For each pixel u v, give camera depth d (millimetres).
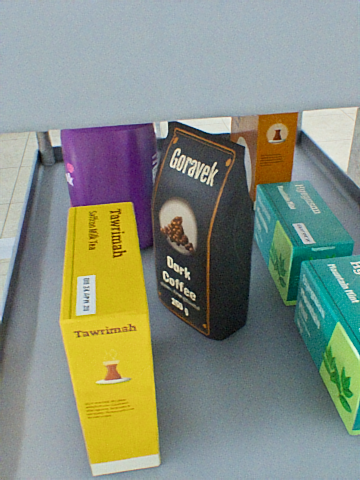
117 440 342
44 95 149
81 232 356
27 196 668
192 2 142
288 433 387
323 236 483
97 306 290
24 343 473
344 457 370
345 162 1990
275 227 516
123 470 362
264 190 563
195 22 145
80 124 157
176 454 375
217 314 449
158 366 446
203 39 148
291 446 378
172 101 156
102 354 298
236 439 384
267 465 366
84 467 367
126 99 154
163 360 452
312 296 433
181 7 142
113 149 520
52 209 682
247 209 412
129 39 144
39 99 150
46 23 139
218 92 157
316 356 436
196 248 422
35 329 489
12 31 139
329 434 386
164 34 145
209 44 149
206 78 154
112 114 155
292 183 575
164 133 2281
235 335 476
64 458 374
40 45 142
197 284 442
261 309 506
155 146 547
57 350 465
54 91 149
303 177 746
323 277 431
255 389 423
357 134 788
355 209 665
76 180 541
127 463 358
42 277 557
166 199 436
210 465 367
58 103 151
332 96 163
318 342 426
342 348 380
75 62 145
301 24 150
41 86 148
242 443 381
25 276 559
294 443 380
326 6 148
